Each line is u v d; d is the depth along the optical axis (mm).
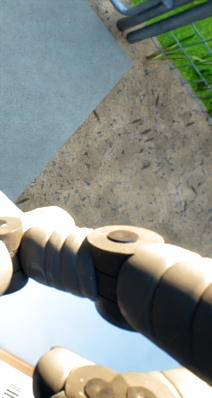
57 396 69
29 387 309
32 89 1250
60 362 78
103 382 71
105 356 345
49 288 320
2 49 1203
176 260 53
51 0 1272
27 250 75
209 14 1052
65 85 1302
